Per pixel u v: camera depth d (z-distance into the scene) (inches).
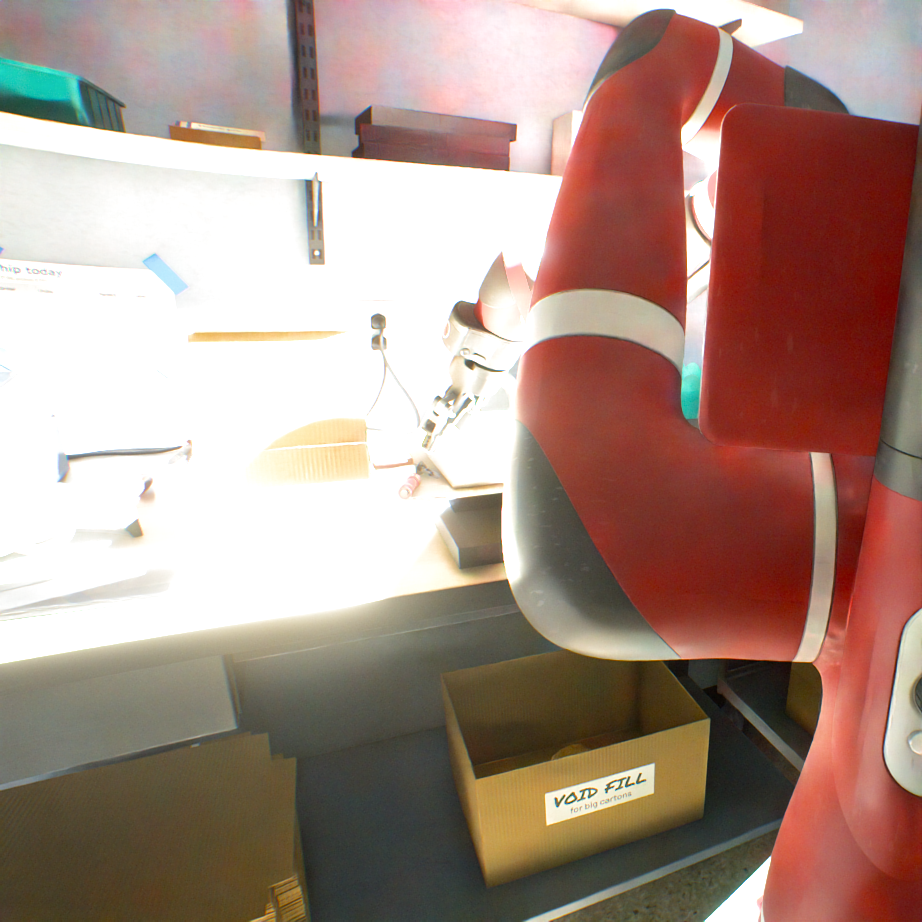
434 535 33.87
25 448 31.52
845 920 14.63
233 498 29.87
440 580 29.62
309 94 41.08
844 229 12.70
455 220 49.47
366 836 46.47
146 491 34.96
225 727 26.33
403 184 44.10
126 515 29.14
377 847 45.73
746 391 13.57
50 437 34.43
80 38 35.55
